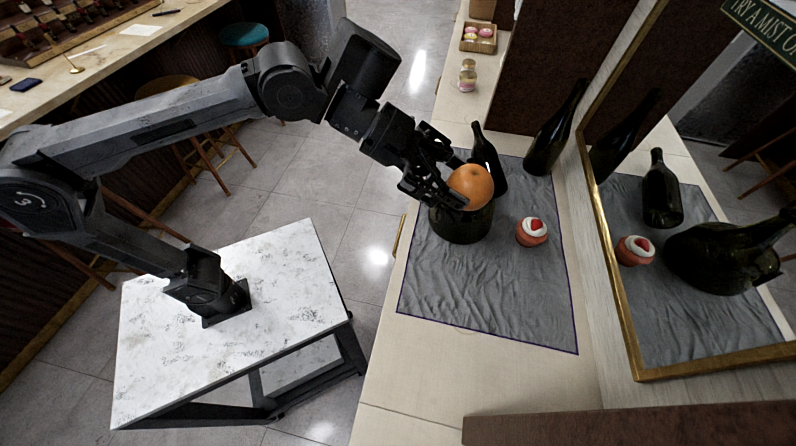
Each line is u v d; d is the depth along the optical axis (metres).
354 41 0.286
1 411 1.197
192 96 0.285
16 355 1.261
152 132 0.285
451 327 0.606
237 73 0.283
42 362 1.308
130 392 0.526
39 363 1.305
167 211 1.828
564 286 0.664
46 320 1.337
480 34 1.453
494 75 1.238
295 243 0.721
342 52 0.291
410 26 3.624
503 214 0.786
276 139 2.269
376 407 0.520
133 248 0.398
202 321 0.599
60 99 0.994
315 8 2.184
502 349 0.582
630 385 0.474
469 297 0.644
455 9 4.000
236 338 0.585
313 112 0.317
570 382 0.549
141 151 0.297
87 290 1.481
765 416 0.097
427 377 0.549
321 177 2.032
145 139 0.287
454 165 0.443
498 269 0.687
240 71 0.284
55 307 1.360
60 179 0.285
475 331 0.602
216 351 0.570
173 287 0.462
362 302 1.501
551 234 0.748
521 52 0.790
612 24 0.699
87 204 0.353
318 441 1.158
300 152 2.183
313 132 2.329
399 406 0.521
